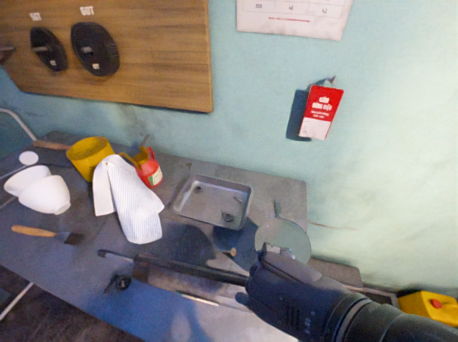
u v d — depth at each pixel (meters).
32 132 0.837
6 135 0.953
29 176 0.465
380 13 0.270
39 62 0.497
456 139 0.361
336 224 0.678
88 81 0.501
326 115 0.390
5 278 0.949
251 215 0.472
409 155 0.418
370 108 0.375
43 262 0.350
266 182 0.562
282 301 0.152
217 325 0.294
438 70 0.295
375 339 0.091
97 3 0.350
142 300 0.316
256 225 0.450
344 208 0.608
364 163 0.470
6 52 0.503
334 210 0.628
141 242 0.400
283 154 0.525
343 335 0.105
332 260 0.888
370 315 0.103
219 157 0.600
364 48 0.308
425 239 0.606
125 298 0.316
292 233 0.324
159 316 0.299
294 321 0.142
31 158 0.577
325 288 0.139
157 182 0.526
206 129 0.537
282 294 0.154
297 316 0.140
